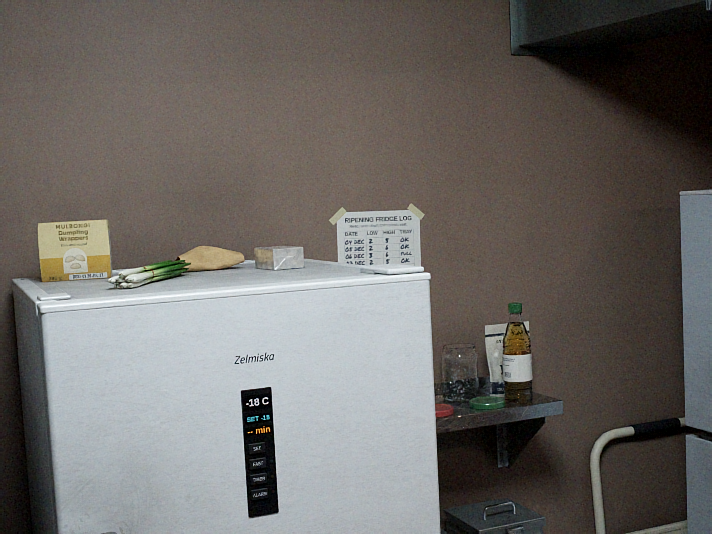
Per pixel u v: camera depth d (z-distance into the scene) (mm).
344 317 1523
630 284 2572
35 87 1986
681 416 2659
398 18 2283
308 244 2227
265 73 2168
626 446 2594
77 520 1384
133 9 2052
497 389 2308
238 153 2154
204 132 2123
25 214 1992
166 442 1427
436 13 2319
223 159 2142
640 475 2617
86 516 1388
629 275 2569
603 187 2524
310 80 2209
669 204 2607
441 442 2382
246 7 2144
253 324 1468
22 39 1972
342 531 1540
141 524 1419
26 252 1996
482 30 2368
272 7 2166
